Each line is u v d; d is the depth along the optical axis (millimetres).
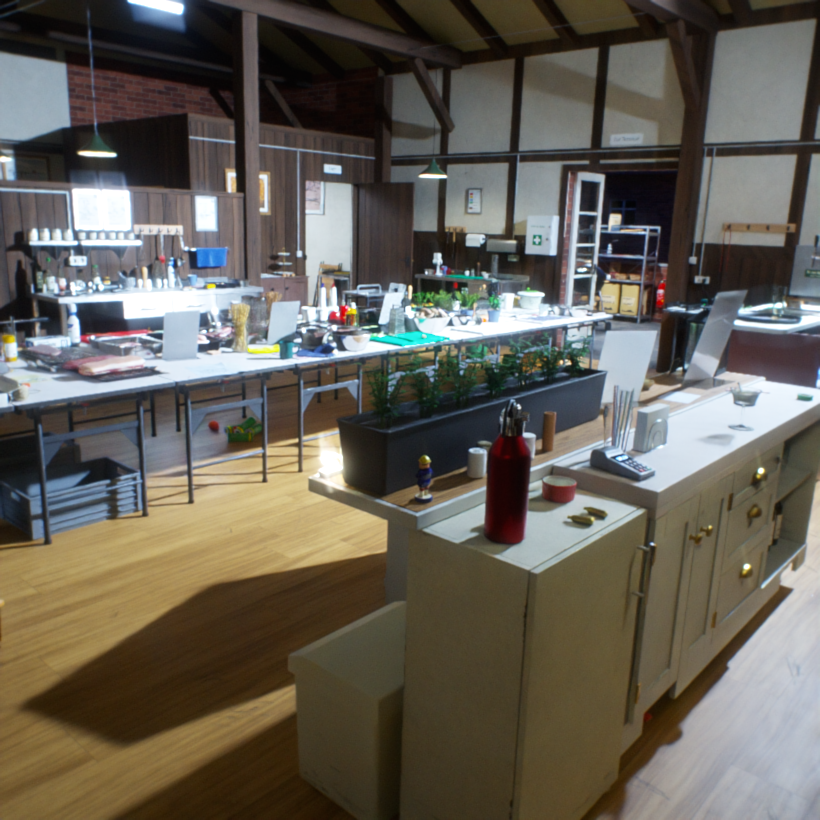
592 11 8348
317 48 10884
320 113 11804
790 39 7419
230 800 2142
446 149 10319
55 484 4188
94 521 3997
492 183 9926
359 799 2062
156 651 2857
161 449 5289
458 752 1843
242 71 7579
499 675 1718
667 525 2117
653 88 8364
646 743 2433
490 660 1728
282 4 7749
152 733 2407
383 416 1926
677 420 2773
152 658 2811
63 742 2354
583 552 1753
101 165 10143
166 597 3260
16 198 6257
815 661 2929
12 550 3660
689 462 2279
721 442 2504
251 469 4932
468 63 9874
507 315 7206
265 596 3295
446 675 1829
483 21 9029
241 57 7555
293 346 5135
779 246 7778
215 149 9041
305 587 3386
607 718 2044
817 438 3404
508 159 9708
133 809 2099
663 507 2065
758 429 2683
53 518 3828
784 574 3663
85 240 6742
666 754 2385
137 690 2621
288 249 10115
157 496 4413
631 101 8548
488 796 1800
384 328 5803
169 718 2481
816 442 3410
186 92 12002
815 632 3141
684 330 8563
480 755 1796
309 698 2130
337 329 5472
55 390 3681
